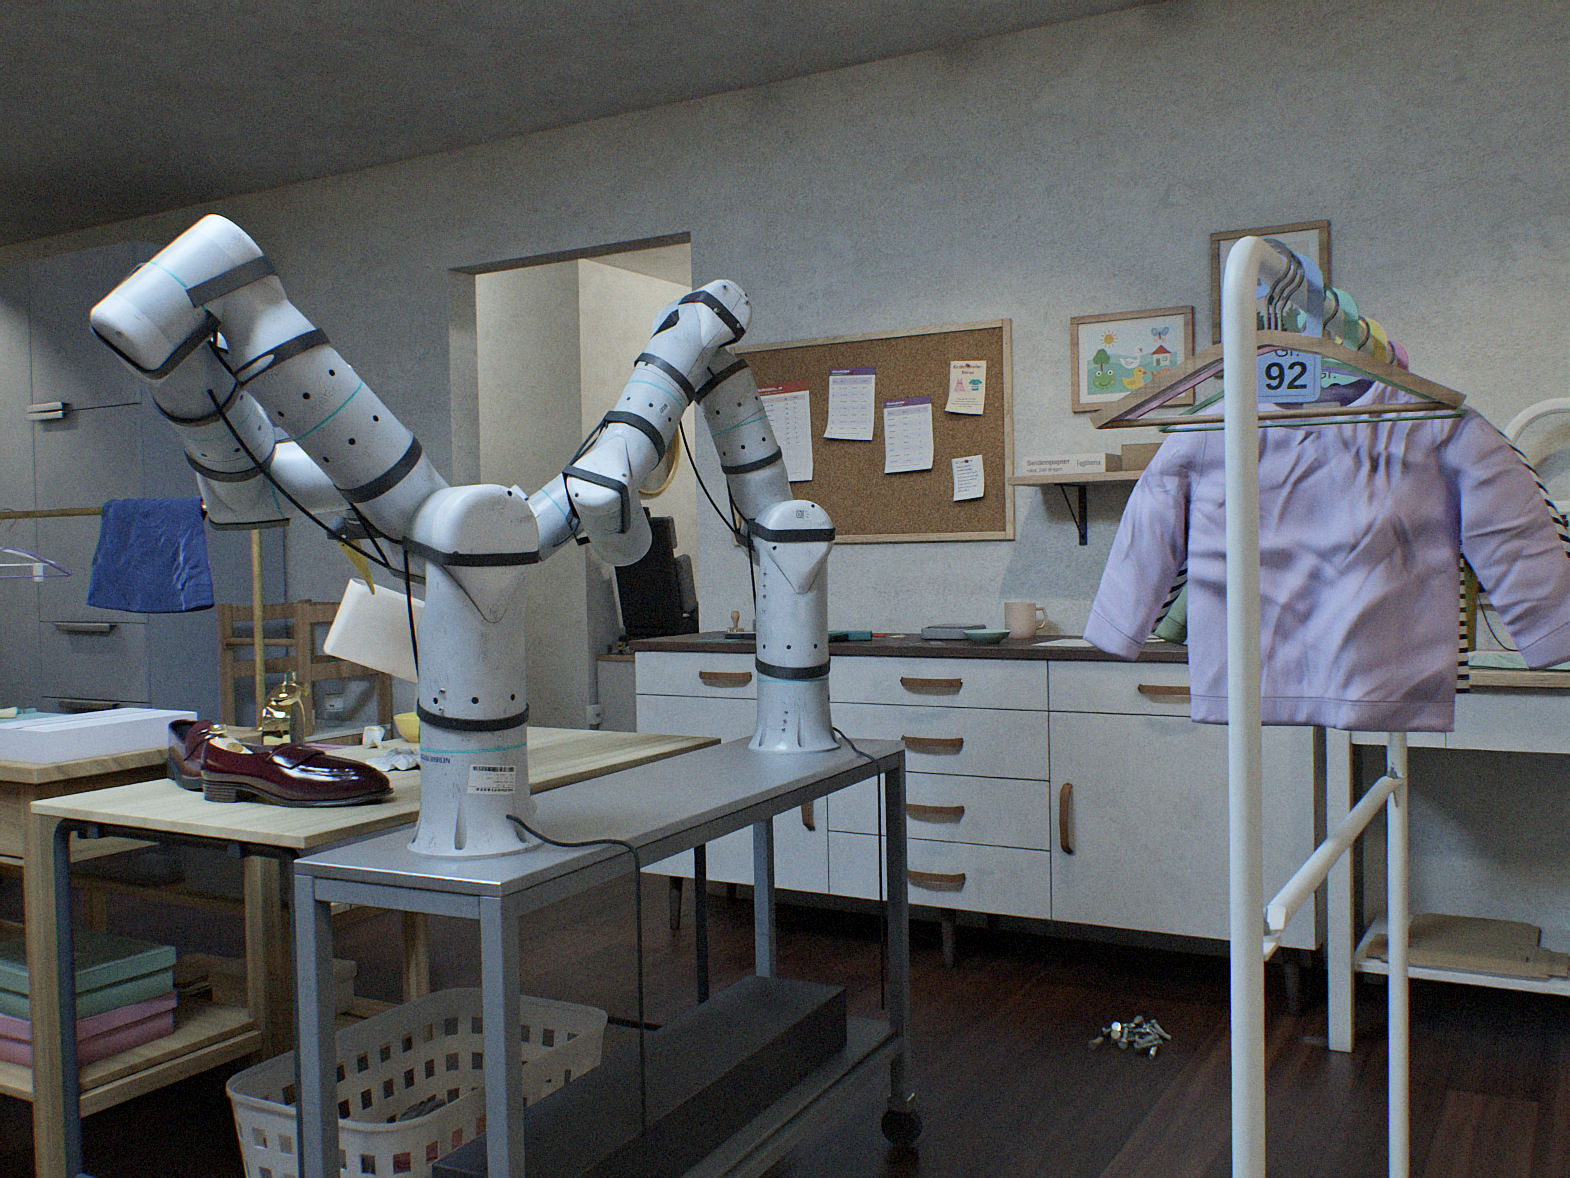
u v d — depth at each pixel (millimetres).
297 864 1613
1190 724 3192
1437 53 3313
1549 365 3220
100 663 4894
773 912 2633
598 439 2246
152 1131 2645
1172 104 3624
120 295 1497
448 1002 2661
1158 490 1472
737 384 2421
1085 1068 2875
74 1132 2074
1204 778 3180
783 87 4187
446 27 3703
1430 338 3343
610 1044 3075
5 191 5223
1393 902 1945
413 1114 2354
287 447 1869
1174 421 1231
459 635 1612
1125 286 3701
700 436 4372
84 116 4366
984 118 3878
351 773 1994
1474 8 3271
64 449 4956
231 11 3557
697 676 3849
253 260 1549
